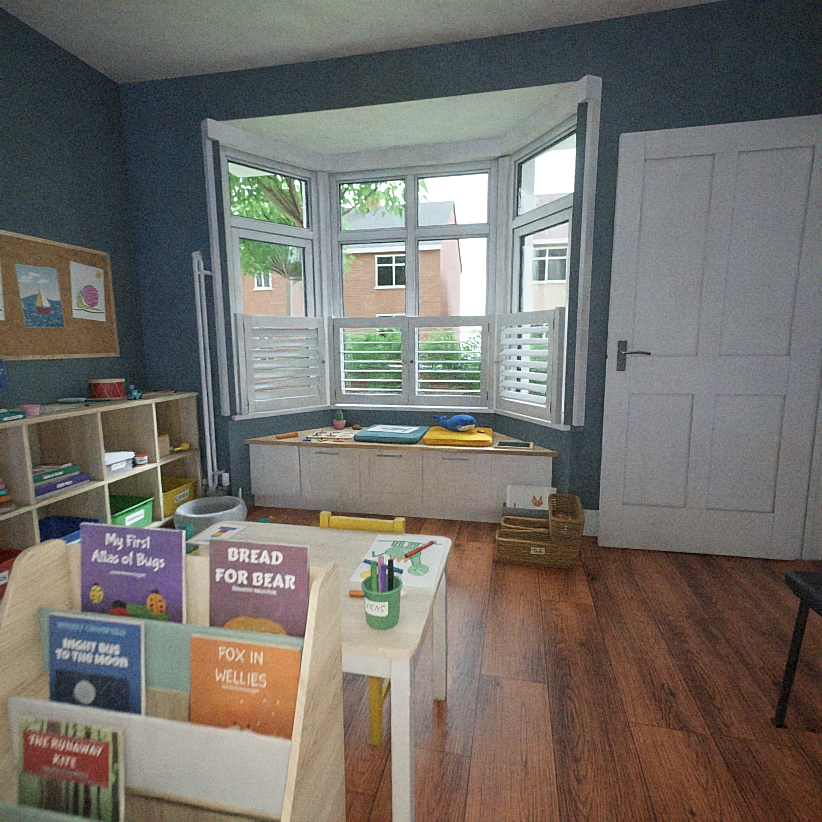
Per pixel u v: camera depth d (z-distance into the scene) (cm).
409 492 300.1
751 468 241.0
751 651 174.1
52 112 256.7
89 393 279.9
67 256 263.7
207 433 306.2
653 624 189.6
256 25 241.7
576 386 264.4
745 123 220.3
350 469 306.2
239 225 307.8
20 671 92.9
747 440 239.5
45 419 213.1
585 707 147.4
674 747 133.7
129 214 305.6
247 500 323.0
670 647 175.8
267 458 316.2
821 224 220.6
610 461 250.8
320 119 283.9
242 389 308.6
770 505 241.9
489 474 289.0
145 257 309.7
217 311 302.1
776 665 167.0
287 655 84.0
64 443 246.4
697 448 242.7
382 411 354.1
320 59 269.7
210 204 292.7
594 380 263.5
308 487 313.1
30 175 245.7
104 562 97.9
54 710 88.6
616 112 243.8
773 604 204.4
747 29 228.6
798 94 228.0
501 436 320.6
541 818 114.2
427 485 296.0
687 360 237.8
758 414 237.0
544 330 274.8
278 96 277.8
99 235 284.5
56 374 260.2
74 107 268.8
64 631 93.4
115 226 295.4
